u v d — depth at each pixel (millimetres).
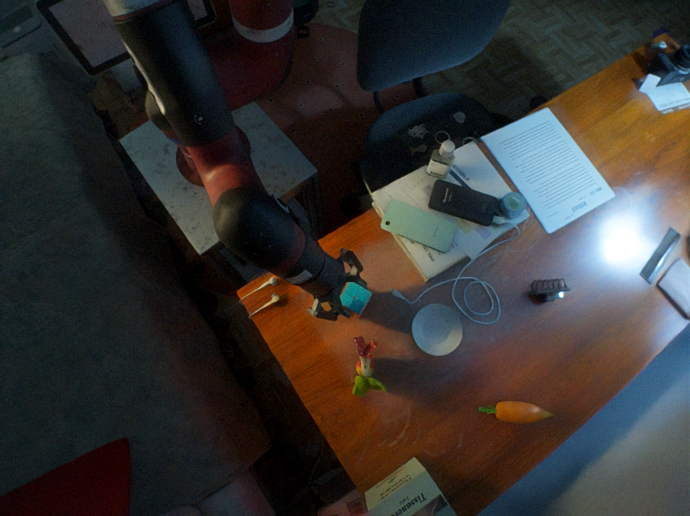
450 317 767
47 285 1031
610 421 832
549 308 783
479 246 786
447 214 806
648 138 909
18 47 1490
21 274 1021
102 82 1860
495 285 797
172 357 1005
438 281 799
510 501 811
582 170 874
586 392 734
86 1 522
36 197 1112
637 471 619
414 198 816
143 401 946
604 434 801
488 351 758
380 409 727
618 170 880
